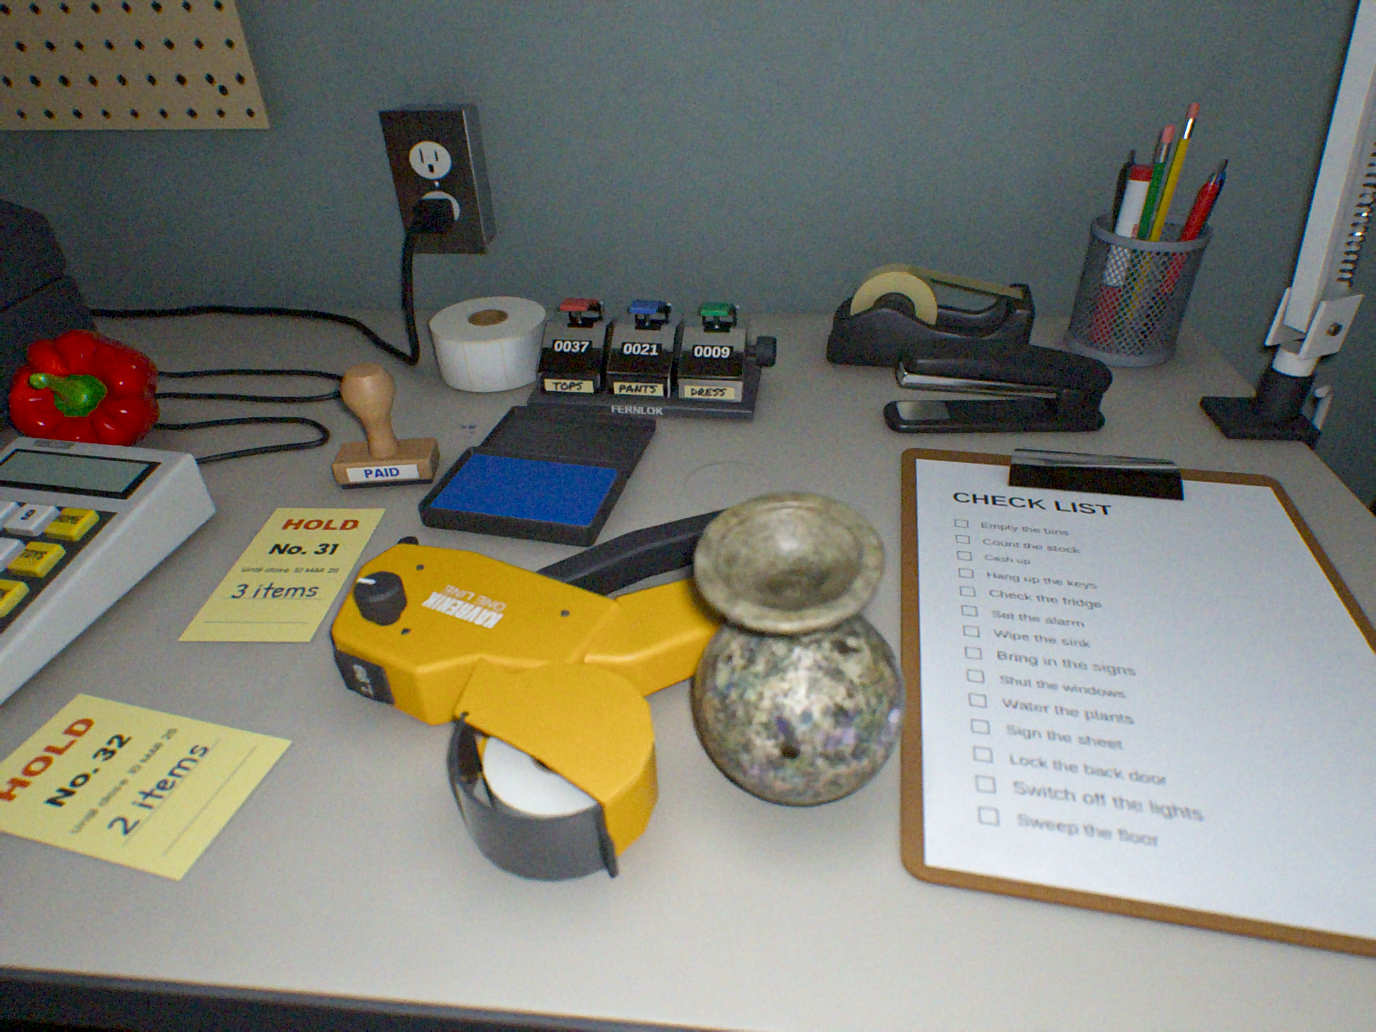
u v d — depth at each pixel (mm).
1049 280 753
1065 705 389
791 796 324
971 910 317
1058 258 741
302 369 712
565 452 586
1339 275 533
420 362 717
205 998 301
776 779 317
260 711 406
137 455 510
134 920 323
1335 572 462
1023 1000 291
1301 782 353
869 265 760
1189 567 466
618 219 758
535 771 341
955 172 709
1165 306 679
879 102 685
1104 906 313
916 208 729
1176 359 683
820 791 320
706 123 706
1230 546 480
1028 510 513
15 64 711
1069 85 665
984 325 691
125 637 450
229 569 495
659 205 748
